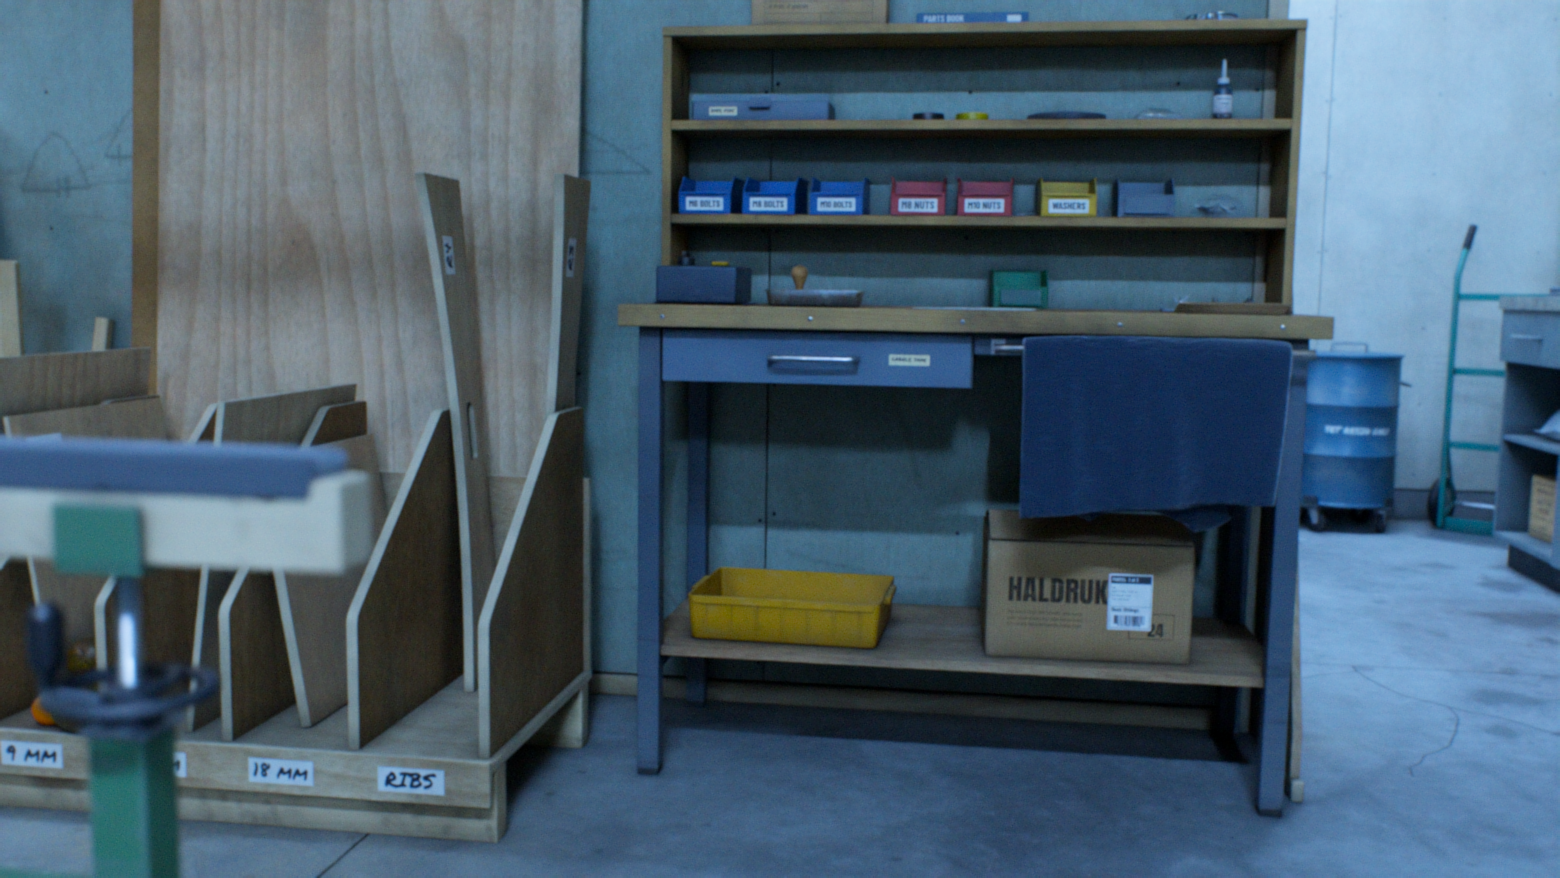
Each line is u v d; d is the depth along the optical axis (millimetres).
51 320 3134
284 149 2867
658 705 2528
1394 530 5353
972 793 2477
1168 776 2580
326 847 2197
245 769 2238
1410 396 5571
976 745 2739
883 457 2890
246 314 2892
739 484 2940
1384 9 5429
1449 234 5483
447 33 2809
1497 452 5545
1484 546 5034
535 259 2797
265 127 2872
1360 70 5466
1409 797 2490
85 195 3089
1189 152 2735
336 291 2861
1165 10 2712
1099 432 2270
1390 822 2370
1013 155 2785
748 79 2845
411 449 2849
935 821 2343
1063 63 2751
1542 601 4130
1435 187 5472
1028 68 2762
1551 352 4183
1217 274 2752
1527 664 3412
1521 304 4398
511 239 2803
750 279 2654
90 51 3050
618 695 3037
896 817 2358
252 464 858
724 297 2512
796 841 2249
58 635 895
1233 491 2240
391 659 2352
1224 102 2613
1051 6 2743
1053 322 2318
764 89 2843
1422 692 3156
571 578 2619
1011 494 2859
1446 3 5394
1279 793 2378
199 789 2290
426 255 2830
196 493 866
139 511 868
